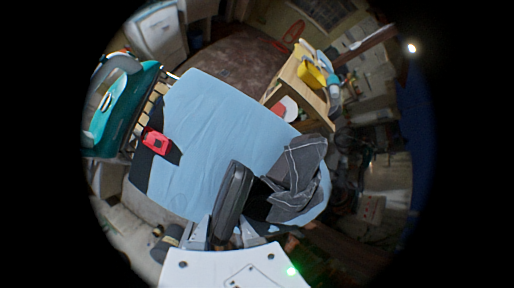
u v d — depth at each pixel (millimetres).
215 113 178
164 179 120
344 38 831
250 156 198
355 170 1112
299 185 116
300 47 476
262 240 68
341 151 2152
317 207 281
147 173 102
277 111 921
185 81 152
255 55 1294
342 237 180
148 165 106
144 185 94
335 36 919
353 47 393
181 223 627
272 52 1489
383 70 694
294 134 256
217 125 177
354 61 1131
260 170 204
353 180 1069
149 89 109
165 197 113
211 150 168
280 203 124
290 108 995
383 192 908
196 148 156
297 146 150
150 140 97
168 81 722
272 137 225
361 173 978
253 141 205
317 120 508
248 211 161
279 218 155
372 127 1801
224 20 1066
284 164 170
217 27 1036
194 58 869
